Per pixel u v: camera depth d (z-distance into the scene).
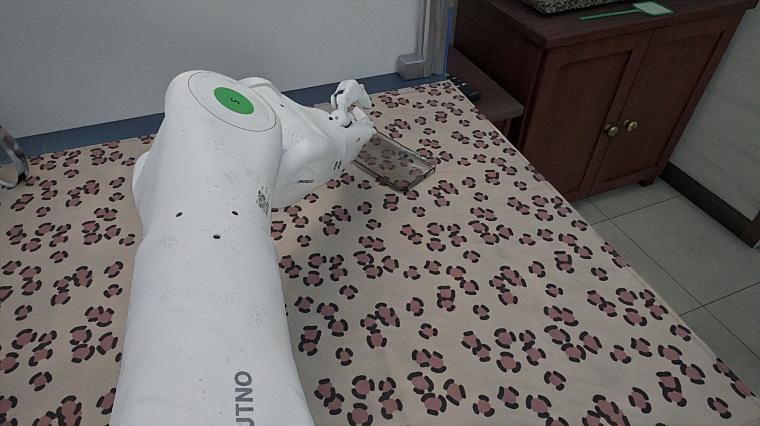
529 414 0.458
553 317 0.537
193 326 0.211
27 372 0.488
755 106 1.493
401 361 0.498
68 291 0.562
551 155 1.482
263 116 0.352
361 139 0.544
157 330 0.213
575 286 0.569
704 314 1.421
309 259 0.598
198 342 0.204
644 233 1.662
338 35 0.863
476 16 1.433
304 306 0.547
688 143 1.736
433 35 0.883
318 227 0.639
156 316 0.219
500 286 0.568
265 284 0.250
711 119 1.634
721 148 1.627
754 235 1.592
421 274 0.581
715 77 1.585
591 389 0.476
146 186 0.313
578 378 0.485
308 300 0.553
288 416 0.192
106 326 0.528
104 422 0.452
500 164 0.738
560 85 1.302
